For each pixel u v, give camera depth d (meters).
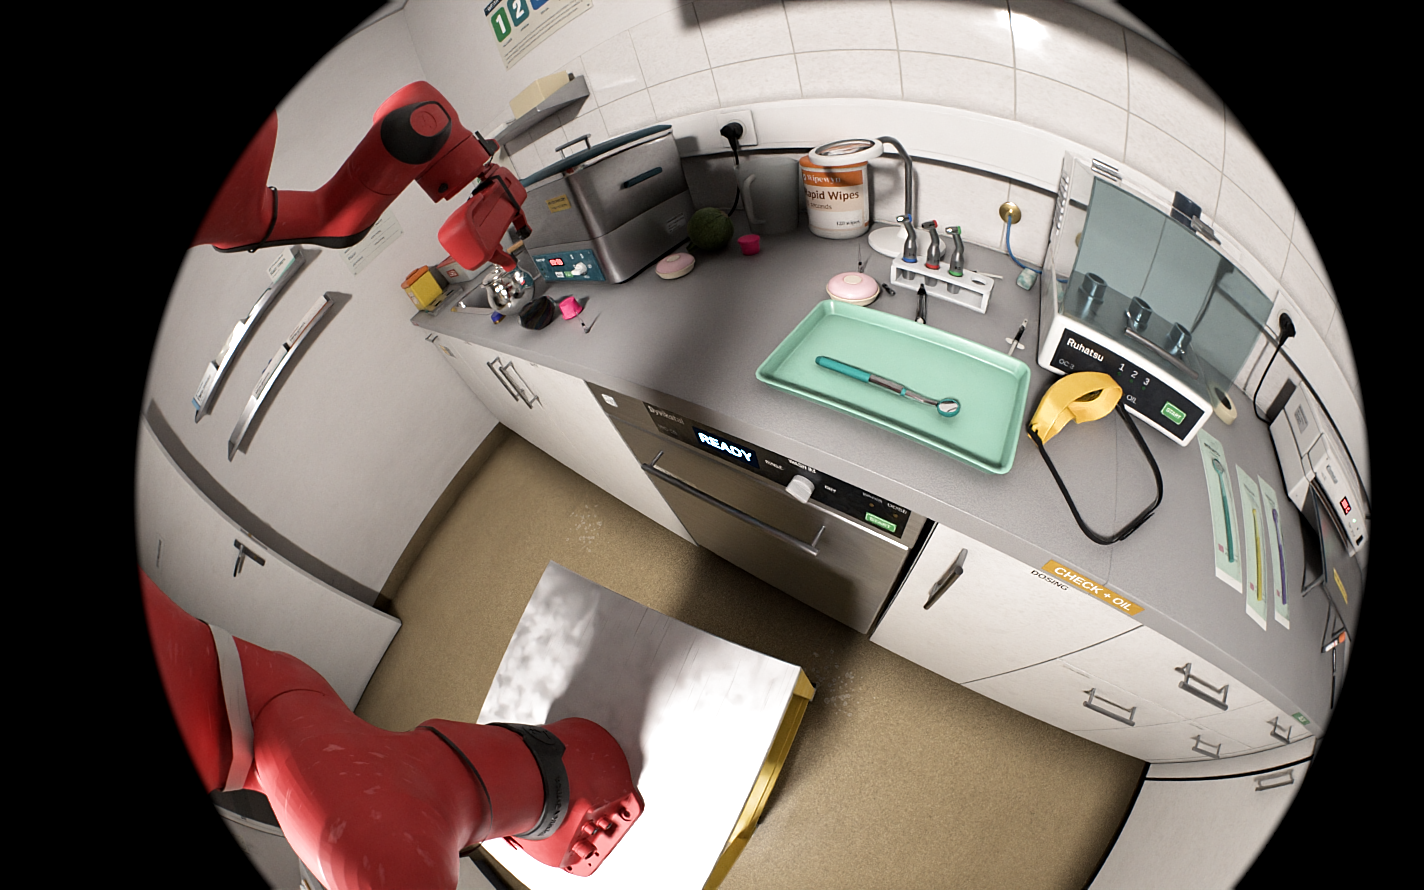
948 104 0.341
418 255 1.035
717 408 0.420
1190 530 0.233
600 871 0.289
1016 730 0.851
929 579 0.500
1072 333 0.298
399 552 1.515
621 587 1.336
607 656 0.435
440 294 1.073
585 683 0.420
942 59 0.263
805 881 0.743
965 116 0.325
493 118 0.678
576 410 0.794
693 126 0.567
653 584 1.322
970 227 0.534
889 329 0.443
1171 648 0.246
